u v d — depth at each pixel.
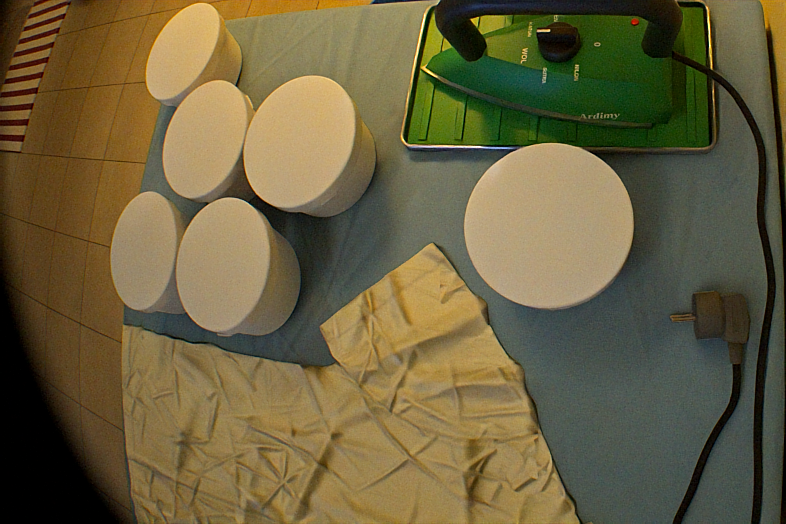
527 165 0.417
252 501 0.361
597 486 0.390
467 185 0.484
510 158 0.421
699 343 0.432
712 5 0.546
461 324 0.434
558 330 0.438
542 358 0.430
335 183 0.419
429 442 0.399
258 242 0.393
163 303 0.379
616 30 0.477
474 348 0.431
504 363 0.427
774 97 0.554
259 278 0.380
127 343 0.414
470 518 0.372
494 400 0.415
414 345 0.424
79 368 1.101
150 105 1.459
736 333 0.407
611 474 0.393
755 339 0.432
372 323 0.436
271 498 0.368
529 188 0.410
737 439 0.402
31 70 1.569
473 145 0.485
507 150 0.487
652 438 0.404
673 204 0.475
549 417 0.412
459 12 0.408
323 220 0.473
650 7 0.405
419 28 0.545
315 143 0.426
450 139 0.494
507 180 0.413
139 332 0.422
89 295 1.204
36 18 1.699
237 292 0.373
